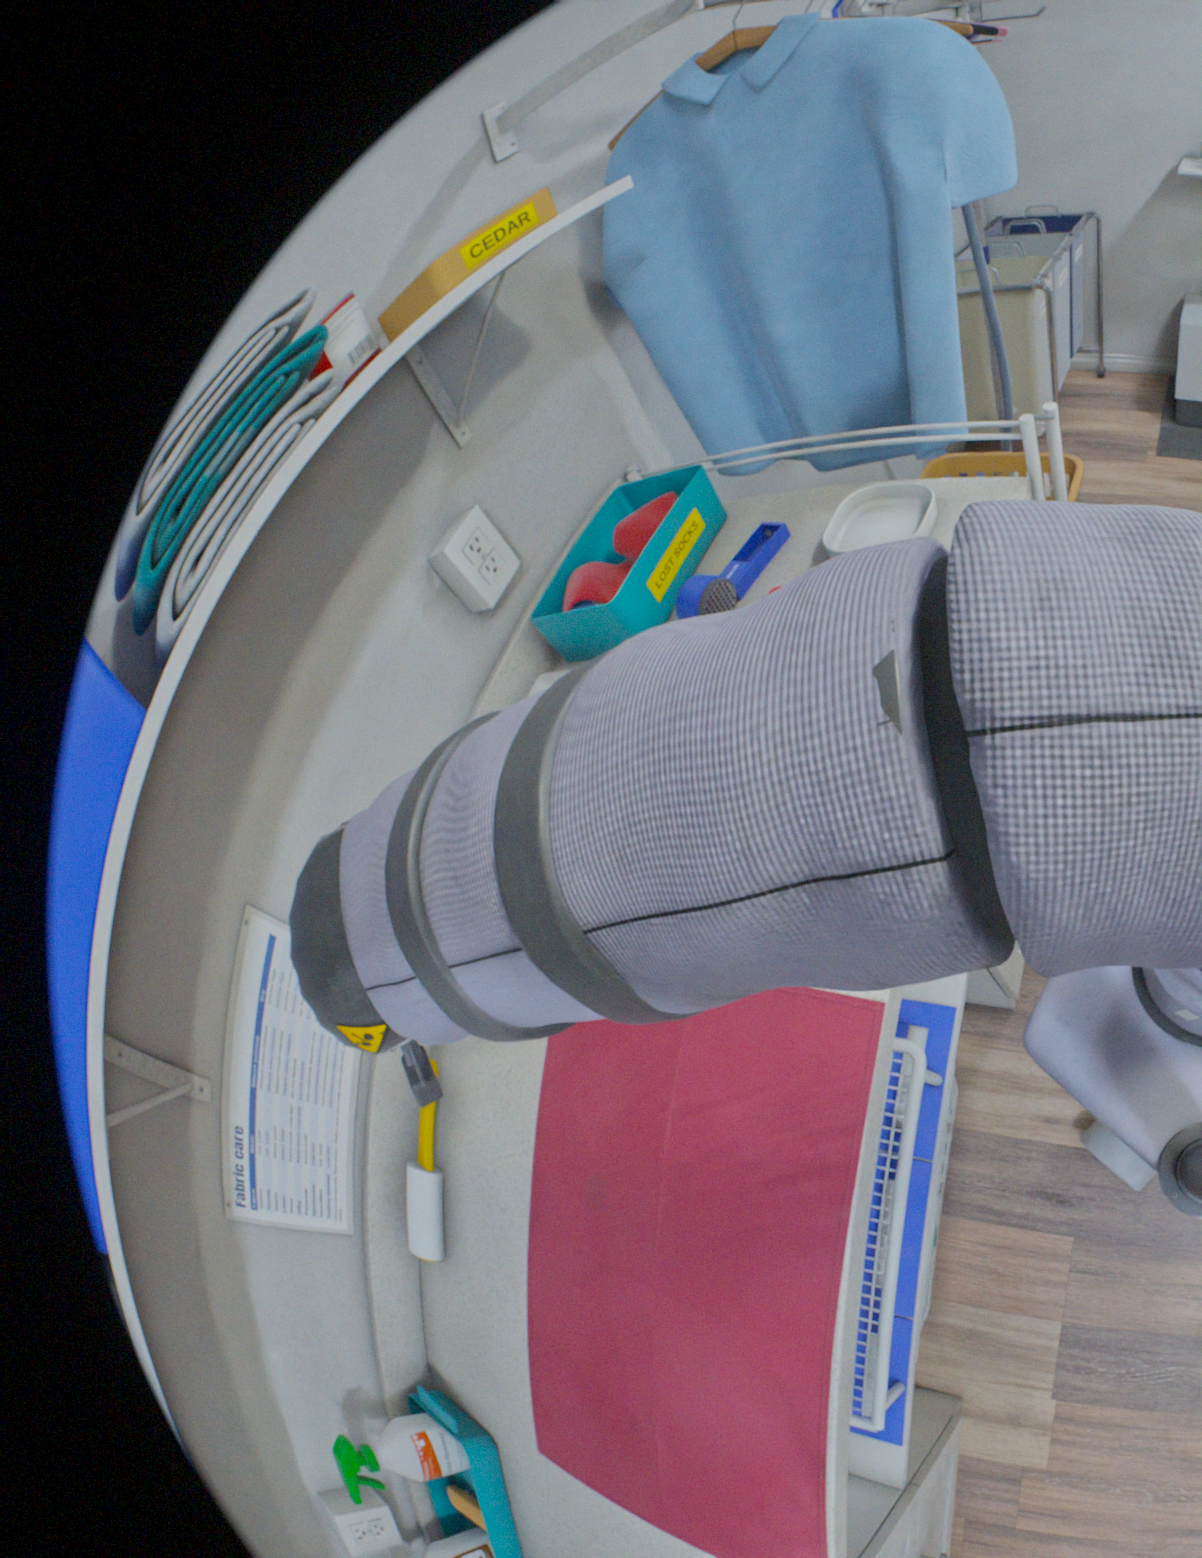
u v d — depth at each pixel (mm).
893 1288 766
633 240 358
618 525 599
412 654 416
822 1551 380
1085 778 82
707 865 85
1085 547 85
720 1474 398
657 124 199
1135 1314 1268
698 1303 451
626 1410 409
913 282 506
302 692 263
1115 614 83
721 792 82
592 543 629
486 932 89
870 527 689
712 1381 429
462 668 505
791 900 91
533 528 546
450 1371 387
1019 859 84
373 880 88
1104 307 1906
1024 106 1004
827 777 82
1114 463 1983
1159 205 1426
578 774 84
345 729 341
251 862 227
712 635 89
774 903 90
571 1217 465
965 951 101
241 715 180
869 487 678
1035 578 79
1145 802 84
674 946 93
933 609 87
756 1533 380
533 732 86
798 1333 449
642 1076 509
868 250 496
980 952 103
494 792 84
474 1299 425
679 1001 105
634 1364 426
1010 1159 1366
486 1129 485
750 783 81
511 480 471
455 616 467
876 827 85
